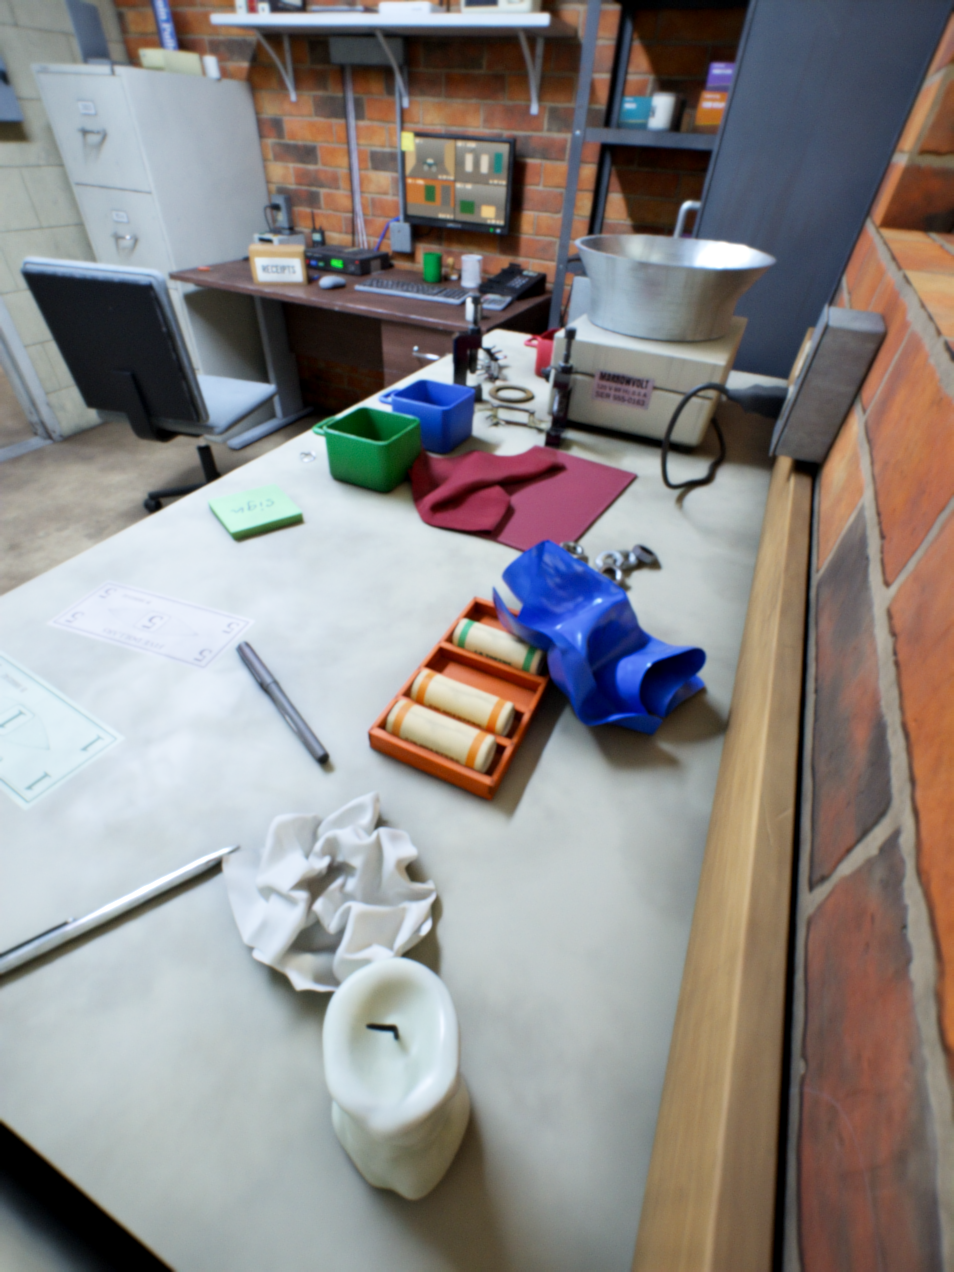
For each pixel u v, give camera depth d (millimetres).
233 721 404
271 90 2335
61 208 2462
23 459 2583
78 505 2310
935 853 159
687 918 316
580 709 386
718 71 1605
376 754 389
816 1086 177
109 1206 224
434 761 366
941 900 150
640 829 356
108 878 318
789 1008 214
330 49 2125
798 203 959
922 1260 117
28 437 2753
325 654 459
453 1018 182
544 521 625
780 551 455
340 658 456
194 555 553
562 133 2011
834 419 506
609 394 775
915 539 252
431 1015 184
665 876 334
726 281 697
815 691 317
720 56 1738
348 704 421
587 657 400
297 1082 255
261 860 326
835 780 246
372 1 2023
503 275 2251
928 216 720
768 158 943
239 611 494
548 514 637
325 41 2155
